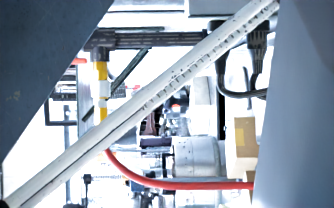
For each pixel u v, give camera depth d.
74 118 6.773
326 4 0.110
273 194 0.129
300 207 0.112
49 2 0.753
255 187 0.147
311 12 0.108
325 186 0.103
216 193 2.341
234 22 0.579
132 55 2.577
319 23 0.105
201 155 2.352
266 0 0.586
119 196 5.855
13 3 0.752
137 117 0.592
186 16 0.865
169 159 4.490
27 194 0.538
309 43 0.102
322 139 0.101
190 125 3.452
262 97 0.862
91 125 2.009
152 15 1.235
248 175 1.956
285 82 0.118
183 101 3.773
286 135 0.118
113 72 4.383
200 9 0.835
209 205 2.359
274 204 0.129
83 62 1.147
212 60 0.609
